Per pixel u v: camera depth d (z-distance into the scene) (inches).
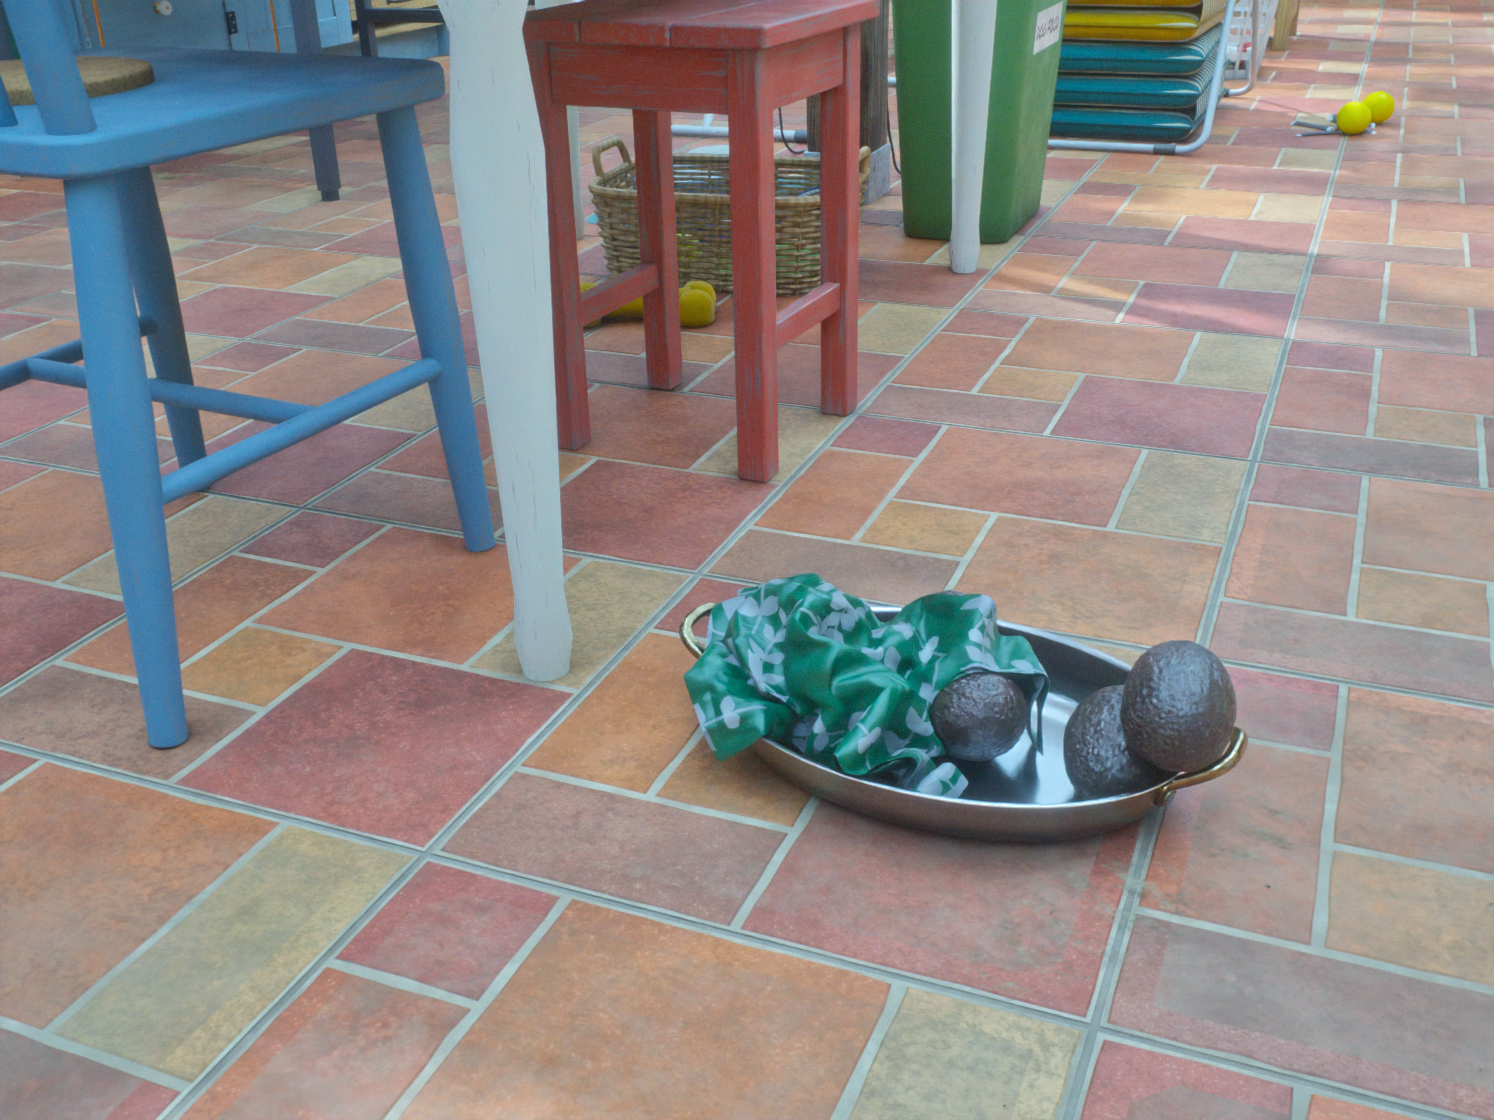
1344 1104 31.08
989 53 84.68
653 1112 31.33
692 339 79.58
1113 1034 33.16
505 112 39.56
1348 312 81.15
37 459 66.04
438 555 56.14
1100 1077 31.91
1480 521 56.66
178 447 61.26
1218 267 90.02
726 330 80.88
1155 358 74.92
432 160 126.45
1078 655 44.73
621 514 59.15
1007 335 78.90
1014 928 36.31
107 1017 34.27
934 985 34.70
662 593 52.87
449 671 48.24
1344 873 37.90
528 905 37.53
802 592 41.71
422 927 36.86
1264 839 39.13
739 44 53.70
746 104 55.15
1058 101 127.86
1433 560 53.78
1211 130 130.38
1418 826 39.60
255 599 53.20
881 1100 31.48
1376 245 93.79
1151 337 78.01
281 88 44.64
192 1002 34.65
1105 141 126.97
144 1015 34.30
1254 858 38.54
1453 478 60.41
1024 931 36.20
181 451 61.32
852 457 63.98
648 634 50.17
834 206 64.44
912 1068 32.27
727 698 41.12
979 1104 31.32
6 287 92.50
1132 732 37.85
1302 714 44.70
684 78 56.12
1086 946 35.66
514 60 39.38
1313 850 38.78
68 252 100.26
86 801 42.11
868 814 39.82
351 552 56.66
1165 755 37.32
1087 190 109.98
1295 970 34.74
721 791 41.81
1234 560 54.16
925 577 53.51
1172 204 105.27
